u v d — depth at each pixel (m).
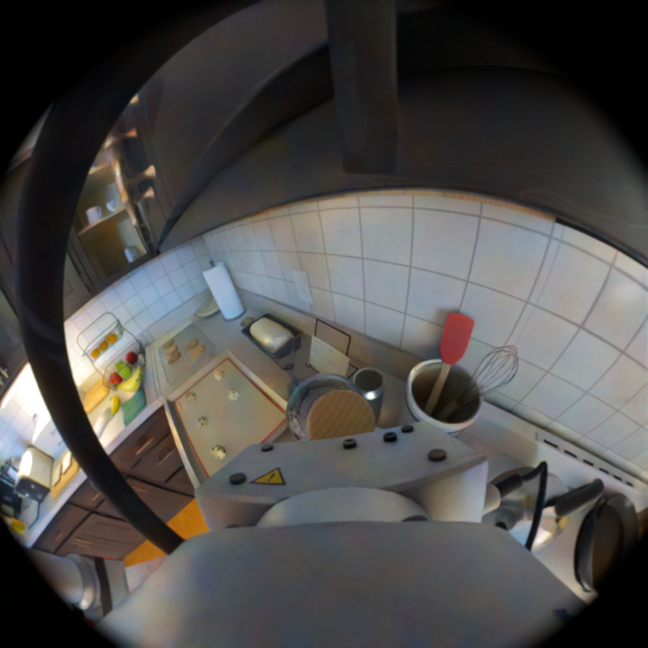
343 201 0.321
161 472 0.656
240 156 0.051
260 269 0.712
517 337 0.242
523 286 0.196
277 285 0.698
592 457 0.134
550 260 0.144
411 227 0.276
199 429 0.468
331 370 0.539
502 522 0.135
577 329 0.147
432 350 0.403
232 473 0.055
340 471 0.053
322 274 0.501
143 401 0.563
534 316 0.202
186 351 0.759
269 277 0.704
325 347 0.537
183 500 0.801
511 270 0.199
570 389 0.185
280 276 0.646
